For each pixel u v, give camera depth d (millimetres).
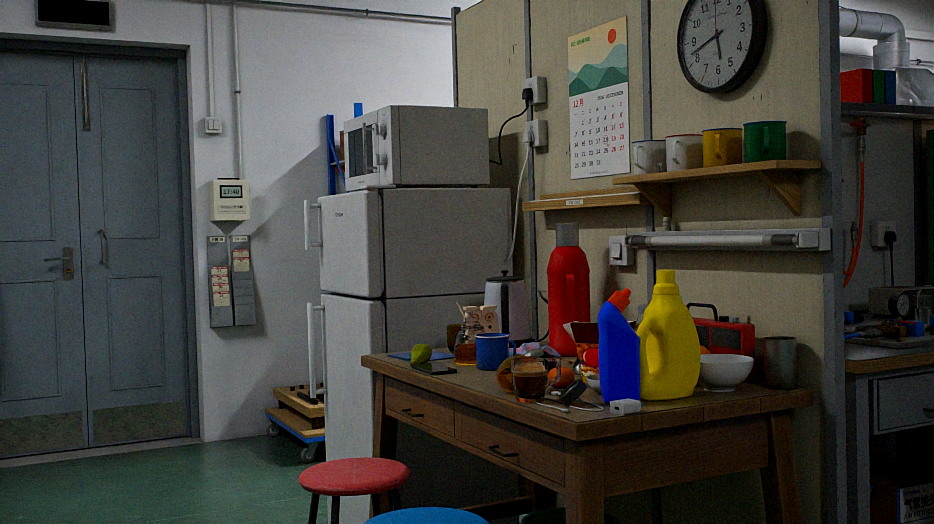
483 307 2650
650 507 2532
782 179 1984
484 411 2115
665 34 2398
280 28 5076
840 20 6424
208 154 4908
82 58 4793
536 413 1823
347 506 3100
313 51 5164
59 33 4568
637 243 2403
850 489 2044
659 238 2321
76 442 4805
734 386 1974
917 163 3145
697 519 2357
